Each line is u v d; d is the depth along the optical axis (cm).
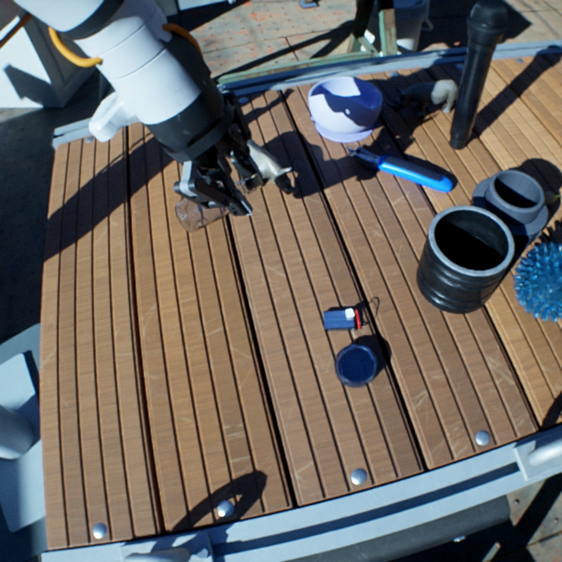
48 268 64.4
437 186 64.8
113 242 65.7
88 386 54.5
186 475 48.3
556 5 210.6
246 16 214.9
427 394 50.9
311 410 51.1
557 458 44.6
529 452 45.4
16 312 133.6
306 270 60.8
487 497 44.3
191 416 51.8
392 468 47.1
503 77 80.7
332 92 74.8
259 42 199.4
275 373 53.7
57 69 176.9
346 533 44.0
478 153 69.5
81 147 78.0
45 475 49.0
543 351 52.0
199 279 61.1
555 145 69.8
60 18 28.2
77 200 71.0
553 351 52.1
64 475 49.1
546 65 82.2
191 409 52.2
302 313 57.4
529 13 206.0
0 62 169.6
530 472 44.3
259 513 45.8
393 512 45.7
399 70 82.3
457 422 48.9
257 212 66.2
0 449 73.6
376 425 49.6
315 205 66.0
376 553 45.9
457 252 59.8
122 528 45.6
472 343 53.5
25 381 87.7
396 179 67.8
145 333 57.7
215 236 64.6
